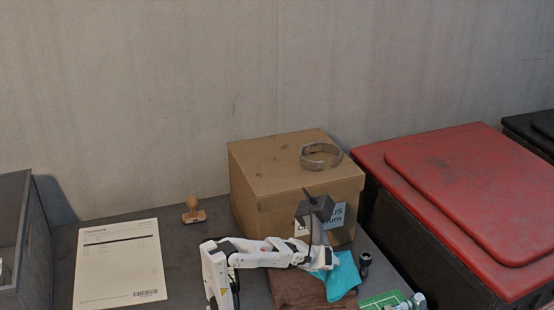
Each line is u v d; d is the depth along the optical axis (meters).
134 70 1.090
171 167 1.259
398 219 1.180
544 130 1.398
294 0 1.147
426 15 1.309
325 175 1.003
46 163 1.118
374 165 1.237
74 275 0.992
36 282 0.828
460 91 1.509
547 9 1.478
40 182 1.136
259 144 1.123
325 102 1.334
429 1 1.289
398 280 0.996
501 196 1.062
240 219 1.139
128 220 1.178
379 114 1.429
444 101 1.503
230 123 1.258
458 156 1.233
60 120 1.079
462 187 1.098
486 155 1.239
